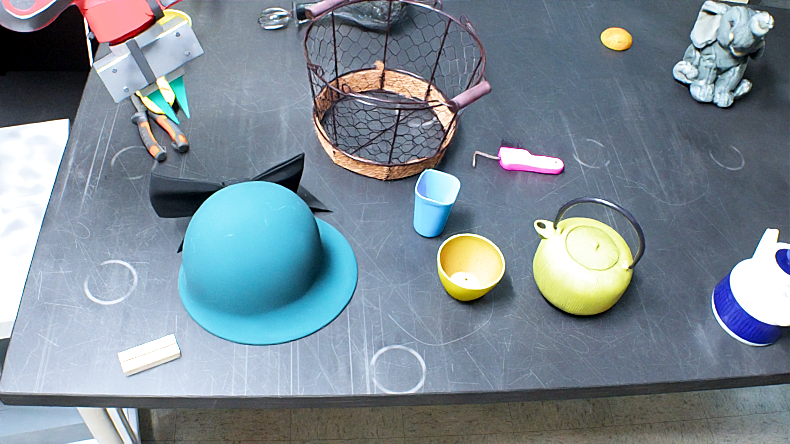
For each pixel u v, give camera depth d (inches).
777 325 41.07
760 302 40.82
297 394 37.13
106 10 31.06
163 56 33.77
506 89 56.00
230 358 37.96
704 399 80.12
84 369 36.25
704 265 46.65
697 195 51.03
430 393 38.19
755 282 41.14
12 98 88.23
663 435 76.51
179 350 37.83
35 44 88.39
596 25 64.07
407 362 39.24
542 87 56.80
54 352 36.61
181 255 41.88
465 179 48.96
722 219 49.75
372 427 73.29
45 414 59.28
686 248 47.45
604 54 61.14
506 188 48.90
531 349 40.77
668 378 40.55
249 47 55.47
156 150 45.98
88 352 36.93
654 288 44.83
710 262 46.90
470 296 40.61
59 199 43.35
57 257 40.54
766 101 60.24
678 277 45.68
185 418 71.07
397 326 40.68
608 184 50.50
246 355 38.21
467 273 43.52
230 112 50.37
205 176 46.16
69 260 40.53
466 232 45.89
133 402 36.19
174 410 71.45
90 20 31.61
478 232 46.02
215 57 54.18
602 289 39.71
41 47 88.89
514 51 59.53
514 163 49.52
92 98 49.63
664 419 77.85
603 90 57.69
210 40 55.49
